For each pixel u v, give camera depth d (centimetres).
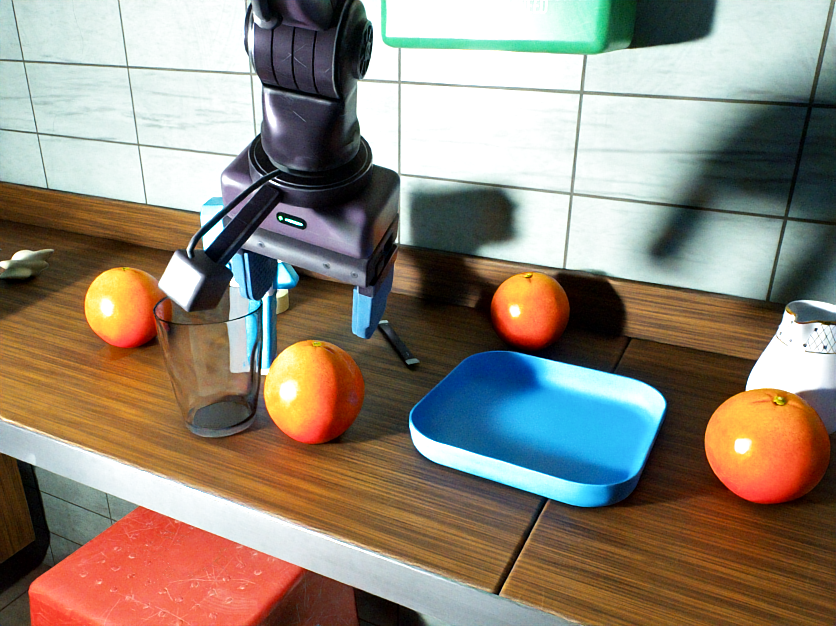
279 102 36.9
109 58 95.9
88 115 101.3
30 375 67.1
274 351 68.3
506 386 65.6
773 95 63.9
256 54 34.6
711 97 66.1
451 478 53.0
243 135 90.7
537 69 72.0
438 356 71.6
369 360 70.6
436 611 44.9
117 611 80.4
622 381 62.6
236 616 79.9
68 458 57.2
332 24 33.5
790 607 41.8
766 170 66.2
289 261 44.0
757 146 65.8
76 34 97.0
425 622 107.3
